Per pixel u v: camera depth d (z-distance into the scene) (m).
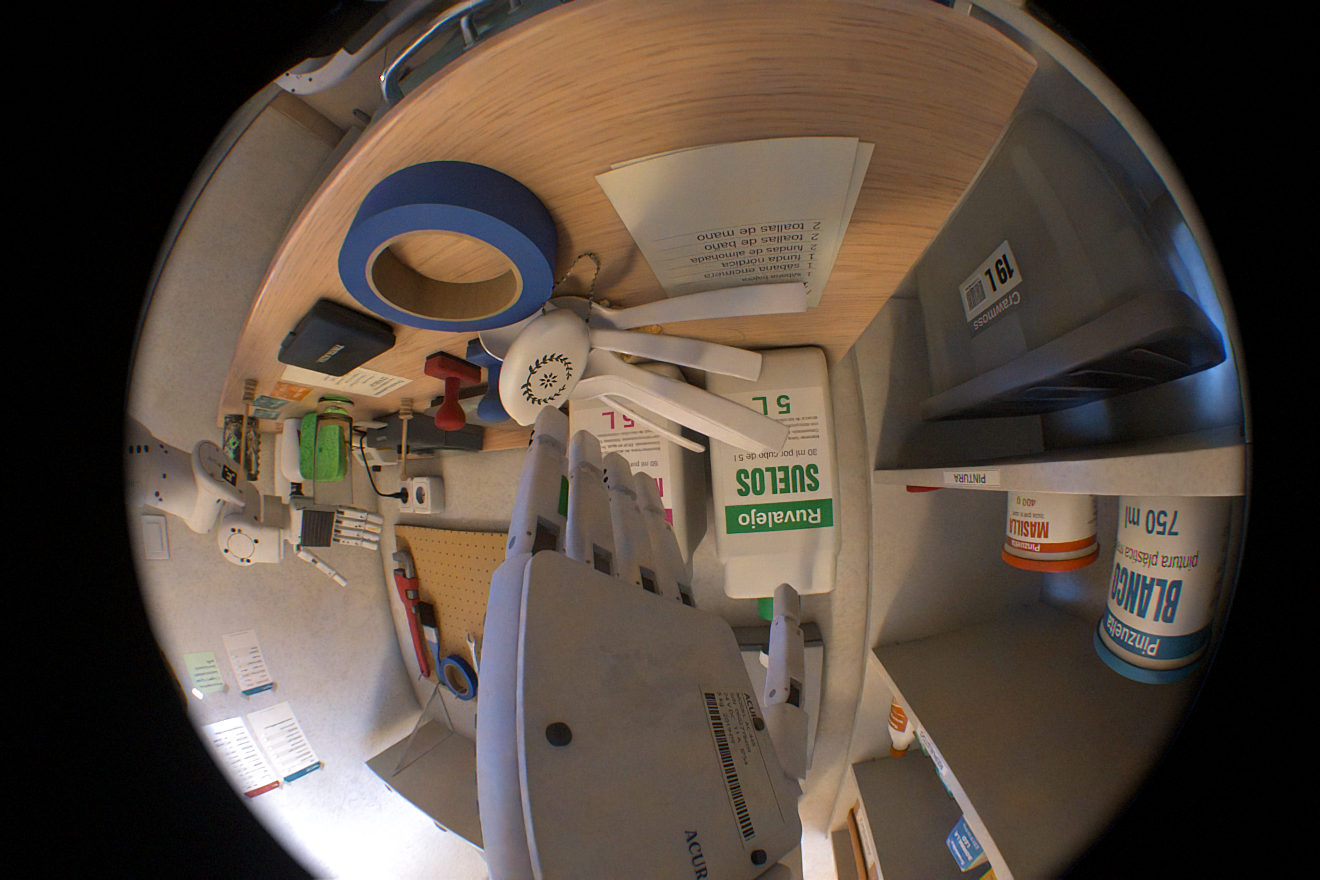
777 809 0.052
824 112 0.072
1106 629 0.074
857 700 0.444
